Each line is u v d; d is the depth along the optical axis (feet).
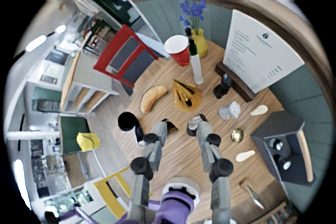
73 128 5.126
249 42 0.343
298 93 0.366
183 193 0.733
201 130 0.256
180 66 1.103
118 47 1.523
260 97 0.725
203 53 0.887
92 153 6.466
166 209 0.550
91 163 6.696
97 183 1.366
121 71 2.024
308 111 0.290
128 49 5.208
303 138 0.198
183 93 0.715
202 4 0.307
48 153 7.173
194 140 0.991
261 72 0.432
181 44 0.862
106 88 4.134
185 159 1.011
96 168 6.235
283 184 1.351
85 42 4.716
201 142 0.248
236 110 0.562
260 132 0.621
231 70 0.743
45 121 5.883
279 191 1.461
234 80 0.736
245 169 0.732
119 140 1.439
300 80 0.285
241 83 0.704
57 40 7.516
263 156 0.632
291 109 0.549
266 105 0.692
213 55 0.948
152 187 1.153
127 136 1.364
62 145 3.948
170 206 0.584
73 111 4.443
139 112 1.293
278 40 0.165
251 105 0.770
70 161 6.785
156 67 2.390
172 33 1.716
